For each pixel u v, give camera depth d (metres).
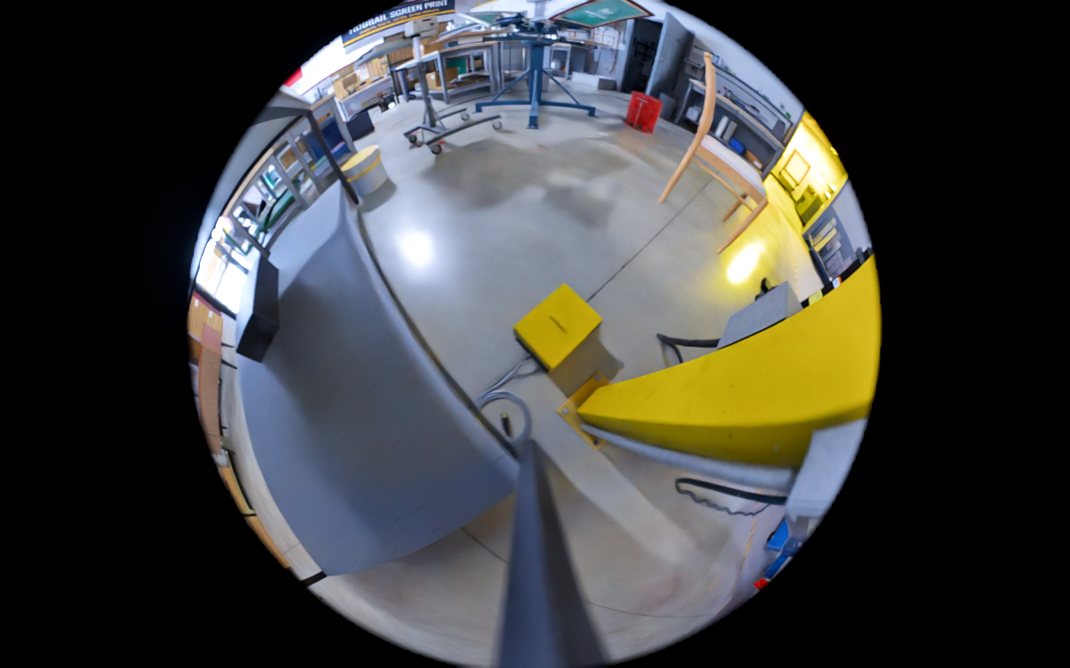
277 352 0.422
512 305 0.748
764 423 0.073
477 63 2.786
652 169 1.108
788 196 2.030
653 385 0.299
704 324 0.751
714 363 0.184
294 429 0.349
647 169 1.099
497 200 0.917
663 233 0.896
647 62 1.954
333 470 0.335
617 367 0.690
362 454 0.366
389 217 0.894
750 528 0.374
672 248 0.869
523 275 0.787
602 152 1.128
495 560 0.452
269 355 0.412
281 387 0.385
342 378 0.423
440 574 0.397
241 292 0.316
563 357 0.570
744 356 0.138
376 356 0.448
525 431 0.615
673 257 0.851
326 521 0.255
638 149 1.206
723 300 0.795
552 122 1.291
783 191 2.017
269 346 0.424
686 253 0.866
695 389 0.184
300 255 0.560
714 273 0.842
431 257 0.808
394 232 0.857
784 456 0.057
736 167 0.492
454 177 0.988
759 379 0.101
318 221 0.624
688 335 0.733
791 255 1.052
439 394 0.430
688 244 0.888
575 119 1.348
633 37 0.897
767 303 0.138
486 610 0.320
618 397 0.402
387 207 0.922
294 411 0.369
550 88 1.880
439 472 0.374
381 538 0.284
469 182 0.968
